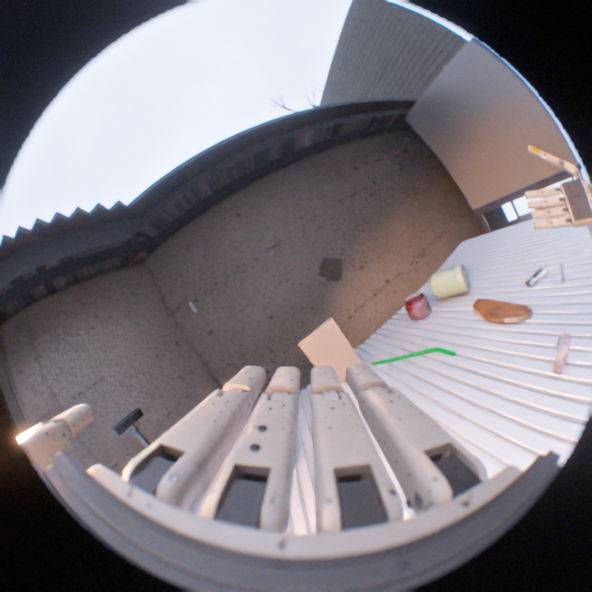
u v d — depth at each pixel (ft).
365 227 3.874
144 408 2.135
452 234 4.304
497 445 0.358
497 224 4.809
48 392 0.931
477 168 2.515
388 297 3.905
